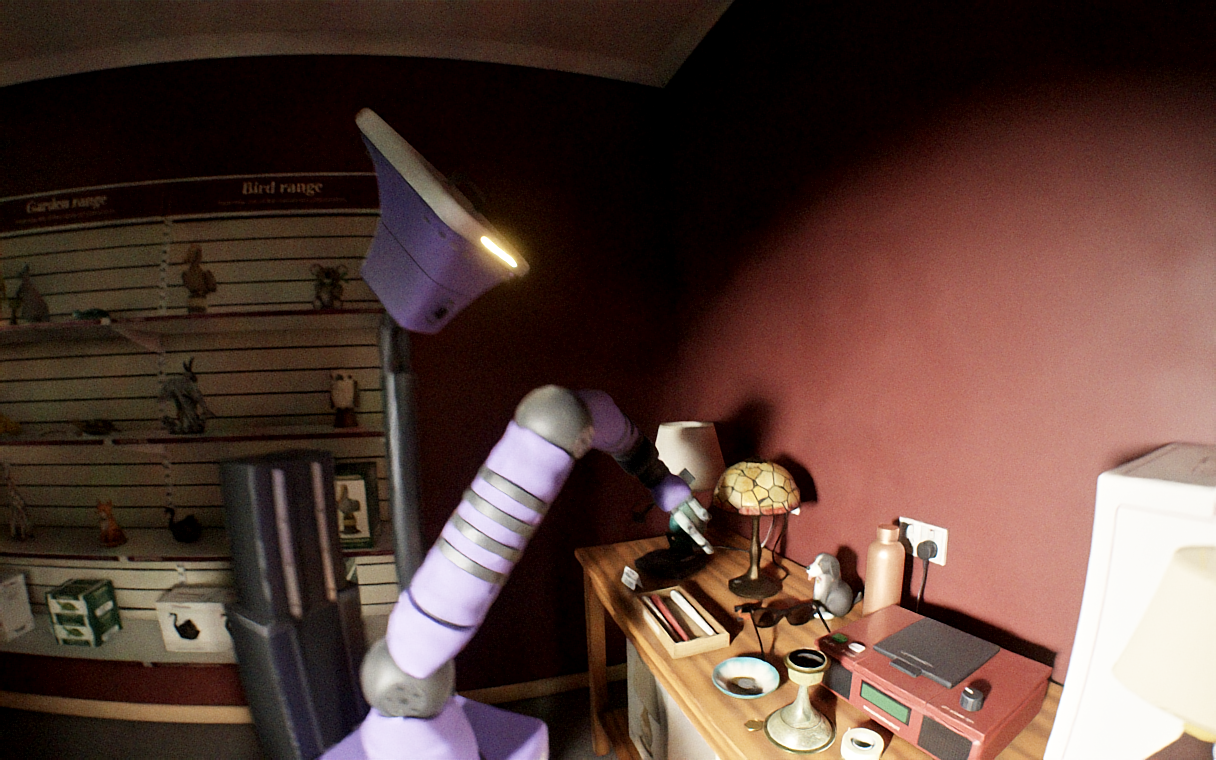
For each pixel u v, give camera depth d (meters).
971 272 0.719
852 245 0.993
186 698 1.245
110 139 1.156
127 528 1.205
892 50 0.803
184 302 1.283
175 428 1.104
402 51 1.508
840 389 1.056
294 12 1.232
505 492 0.517
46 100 1.036
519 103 1.669
